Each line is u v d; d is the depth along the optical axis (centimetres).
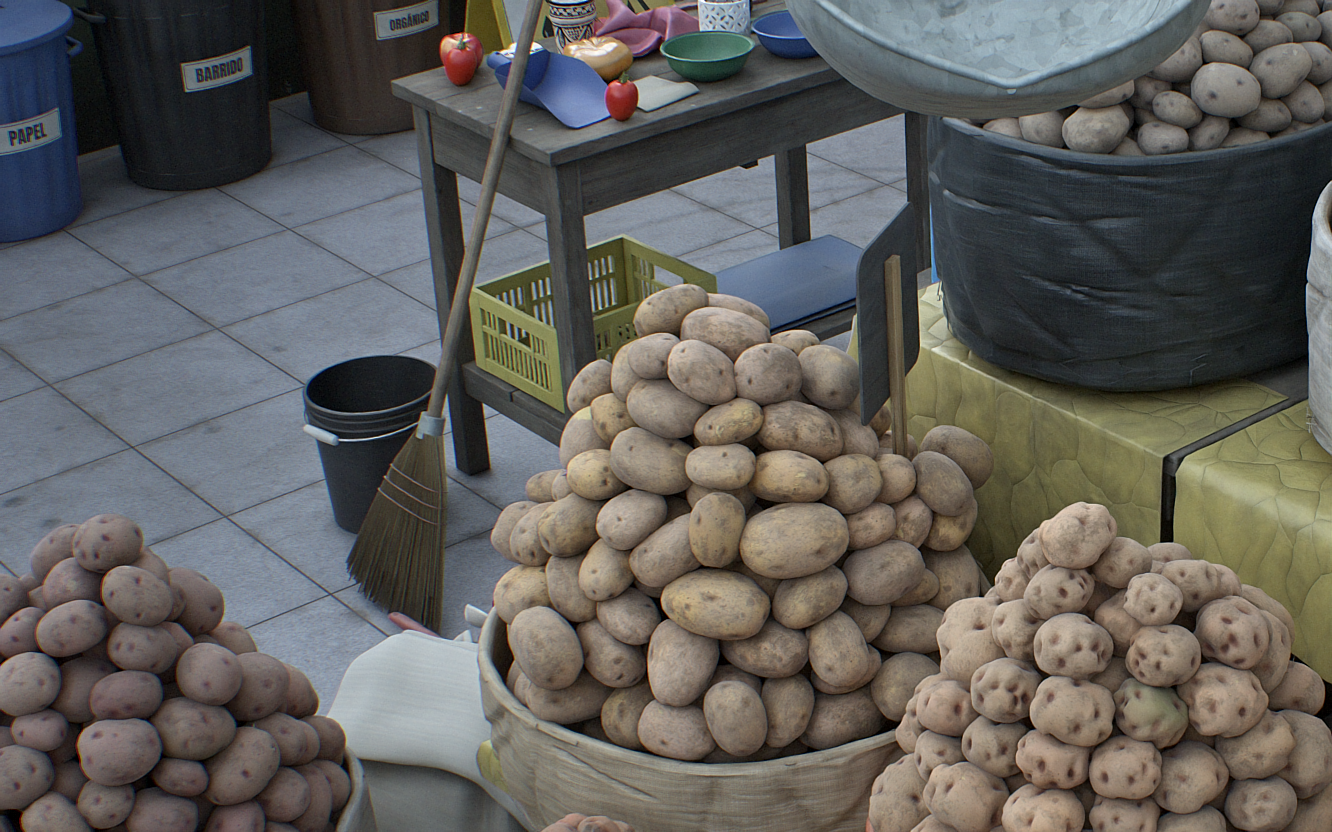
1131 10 212.3
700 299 301.5
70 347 546.8
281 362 540.5
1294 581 296.4
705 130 455.1
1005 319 316.2
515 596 299.1
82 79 642.4
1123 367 314.6
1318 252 290.7
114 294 571.6
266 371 536.6
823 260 522.8
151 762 287.2
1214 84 304.0
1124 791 255.2
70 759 293.4
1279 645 267.5
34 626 290.1
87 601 289.4
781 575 288.8
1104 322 310.5
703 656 289.8
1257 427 311.8
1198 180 303.4
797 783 291.8
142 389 528.7
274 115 674.5
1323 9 326.6
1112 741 257.3
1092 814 258.1
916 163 496.5
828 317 504.5
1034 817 256.0
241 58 619.1
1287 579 297.1
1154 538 311.4
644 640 292.3
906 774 270.0
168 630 299.2
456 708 352.0
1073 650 256.5
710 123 455.4
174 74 610.4
